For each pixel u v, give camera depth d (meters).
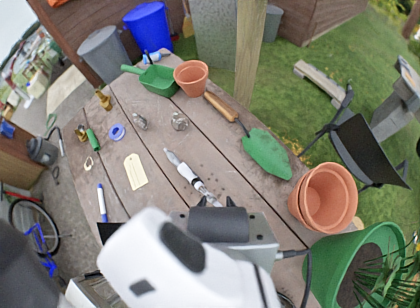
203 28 1.244
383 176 0.446
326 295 0.125
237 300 0.053
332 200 0.247
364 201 0.972
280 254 0.121
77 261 1.020
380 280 0.057
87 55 1.119
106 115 0.473
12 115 2.346
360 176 0.649
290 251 0.123
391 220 0.818
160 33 1.446
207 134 0.405
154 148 0.406
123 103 0.482
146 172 0.384
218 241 0.119
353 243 0.145
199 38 1.371
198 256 0.070
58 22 0.852
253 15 0.476
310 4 1.134
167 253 0.061
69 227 1.156
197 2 0.998
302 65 1.471
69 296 0.239
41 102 2.068
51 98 2.016
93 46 1.062
